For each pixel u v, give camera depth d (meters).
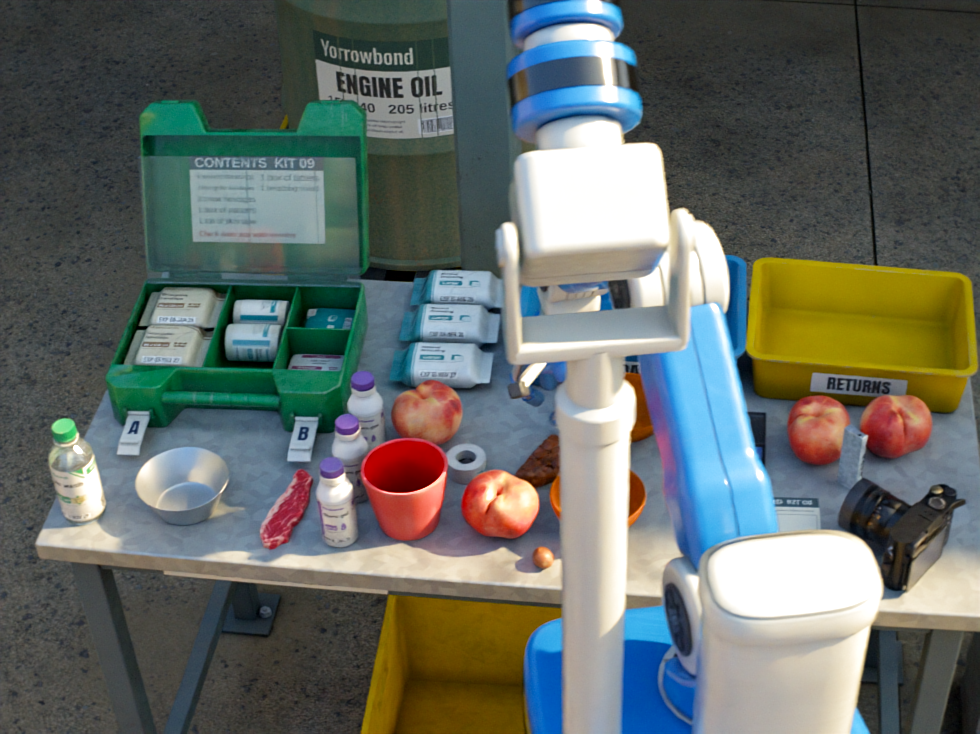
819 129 4.279
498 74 2.694
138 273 3.901
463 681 2.901
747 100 4.401
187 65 4.666
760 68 4.531
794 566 1.325
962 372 2.236
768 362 2.288
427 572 2.110
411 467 2.181
